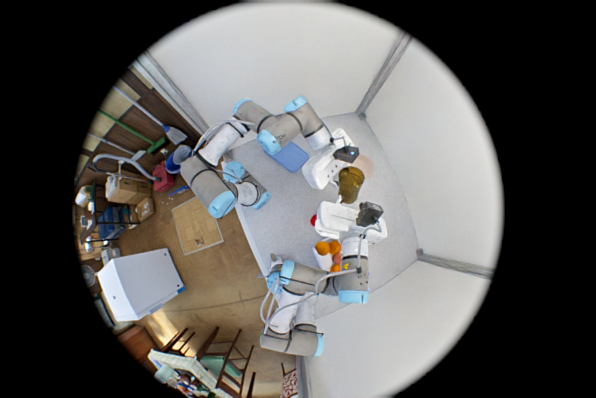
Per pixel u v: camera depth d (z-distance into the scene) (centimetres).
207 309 130.5
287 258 65.2
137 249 135.4
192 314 129.3
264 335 25.8
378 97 53.1
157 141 99.2
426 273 50.9
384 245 67.6
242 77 32.3
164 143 104.6
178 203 140.5
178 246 136.5
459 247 36.4
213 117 44.2
